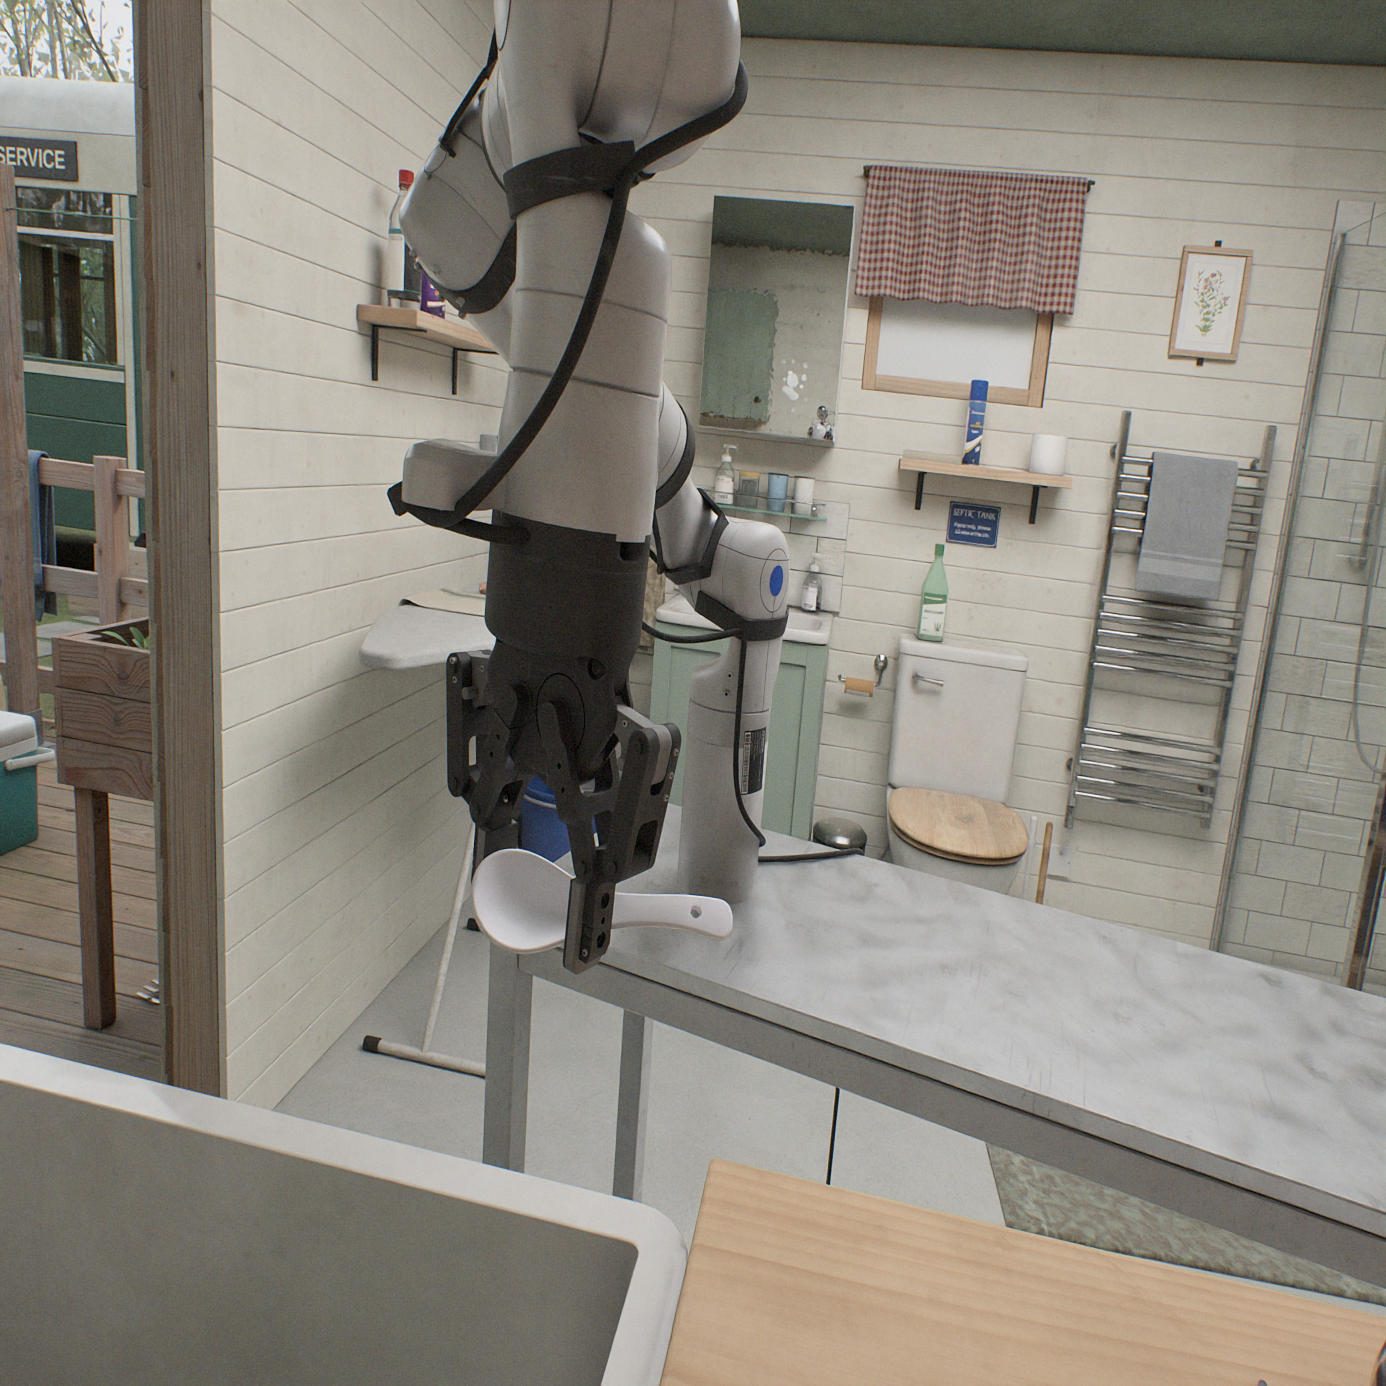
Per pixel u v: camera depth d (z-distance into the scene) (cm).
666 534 91.9
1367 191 277.3
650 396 41.2
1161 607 295.5
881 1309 46.2
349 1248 54.8
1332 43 262.3
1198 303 288.5
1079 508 304.5
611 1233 51.8
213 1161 55.7
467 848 244.2
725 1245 48.9
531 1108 217.9
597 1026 251.0
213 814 181.7
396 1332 55.1
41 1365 60.4
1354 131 275.5
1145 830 316.5
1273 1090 79.8
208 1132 55.6
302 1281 55.8
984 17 270.5
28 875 293.0
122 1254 57.9
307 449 197.0
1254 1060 83.9
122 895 287.9
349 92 199.6
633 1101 132.4
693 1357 42.6
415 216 63.6
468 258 64.1
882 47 294.4
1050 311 293.5
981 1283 48.4
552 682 43.1
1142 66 282.6
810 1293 46.6
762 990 85.8
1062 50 285.2
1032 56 287.4
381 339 222.6
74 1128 57.2
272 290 180.7
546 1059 235.5
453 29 242.6
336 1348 56.0
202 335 167.0
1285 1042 87.3
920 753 307.6
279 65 176.4
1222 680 295.8
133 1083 58.7
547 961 93.4
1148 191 287.3
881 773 329.2
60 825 327.8
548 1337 53.3
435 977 264.4
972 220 292.3
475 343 239.2
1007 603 313.0
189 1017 190.0
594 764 43.3
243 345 174.0
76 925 269.4
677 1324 44.2
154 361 169.4
